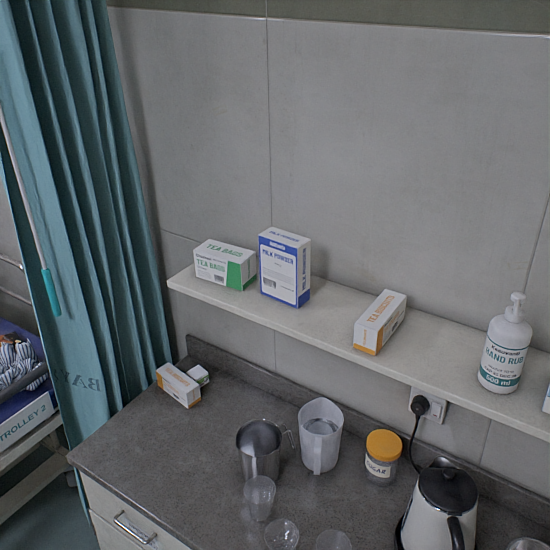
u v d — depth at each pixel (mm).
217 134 1330
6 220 2152
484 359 985
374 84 1046
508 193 994
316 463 1388
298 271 1174
